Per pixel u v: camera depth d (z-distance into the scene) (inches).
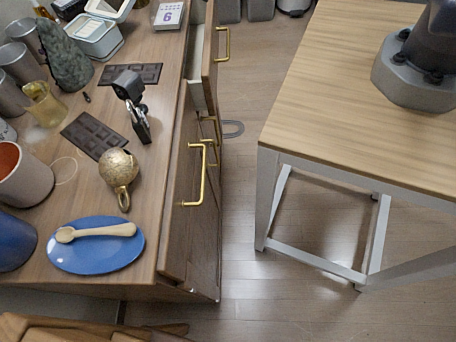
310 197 48.23
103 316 36.30
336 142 16.35
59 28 18.95
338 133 16.64
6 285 20.07
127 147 18.25
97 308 34.94
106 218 15.36
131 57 22.94
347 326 38.21
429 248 42.07
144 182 16.77
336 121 17.10
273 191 23.65
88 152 18.20
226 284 42.62
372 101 17.58
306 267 42.61
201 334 39.60
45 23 17.93
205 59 22.46
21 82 21.25
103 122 19.60
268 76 64.00
